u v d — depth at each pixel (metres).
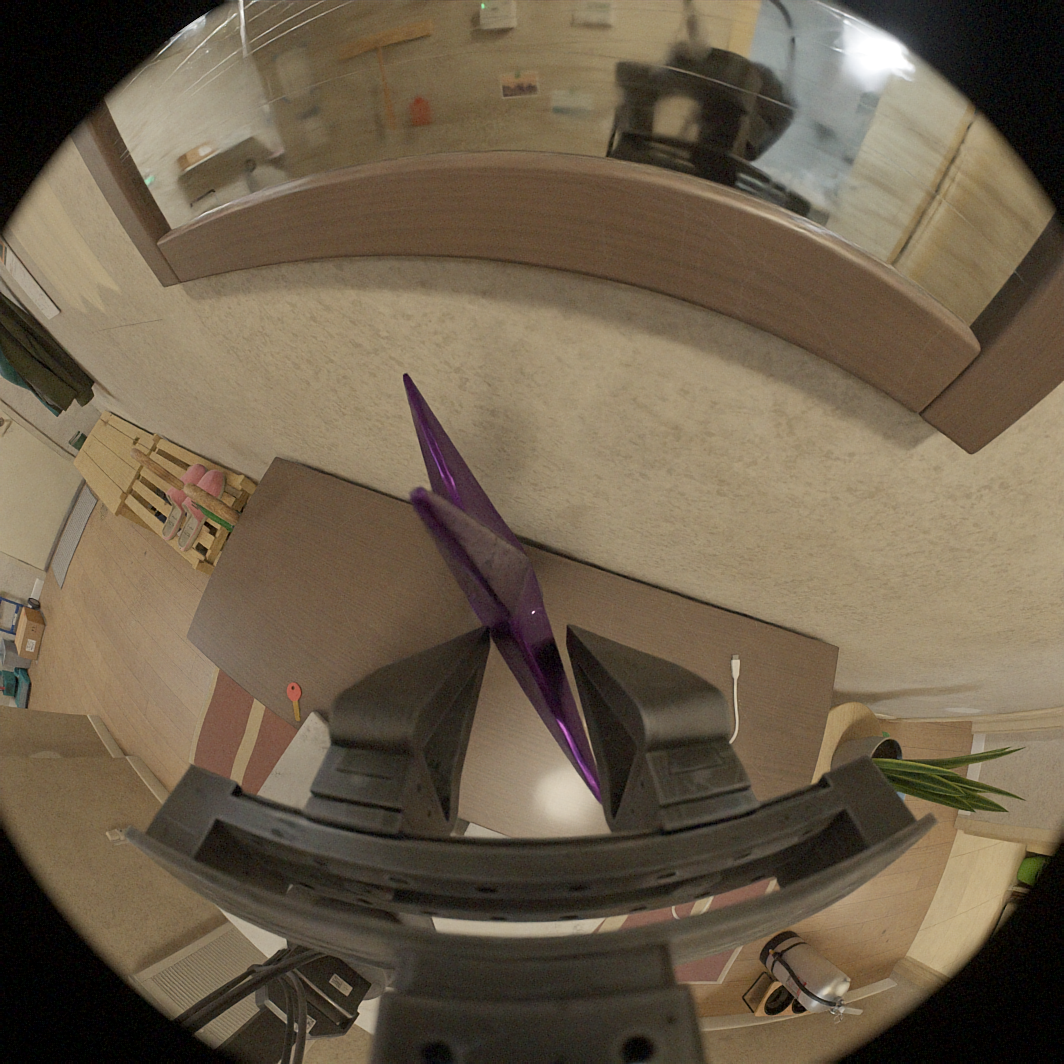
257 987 0.061
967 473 0.116
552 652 0.130
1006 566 0.138
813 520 0.224
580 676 0.118
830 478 0.182
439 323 0.192
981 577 0.165
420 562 0.452
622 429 0.227
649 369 0.175
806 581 0.305
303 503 0.487
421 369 0.238
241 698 1.065
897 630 0.311
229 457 0.761
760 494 0.227
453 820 0.083
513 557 0.124
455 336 0.199
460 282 0.161
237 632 0.411
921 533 0.173
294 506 0.486
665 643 0.411
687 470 0.238
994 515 0.119
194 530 0.777
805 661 0.392
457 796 0.088
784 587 0.335
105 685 1.001
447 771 0.086
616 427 0.227
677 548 0.350
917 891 0.571
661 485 0.266
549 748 0.368
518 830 0.329
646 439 0.227
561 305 0.158
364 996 0.144
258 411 0.408
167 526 0.788
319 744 0.345
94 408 1.444
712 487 0.243
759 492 0.225
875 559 0.225
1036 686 0.237
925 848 0.674
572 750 0.109
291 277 0.177
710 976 0.616
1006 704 0.376
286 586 0.439
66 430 1.238
